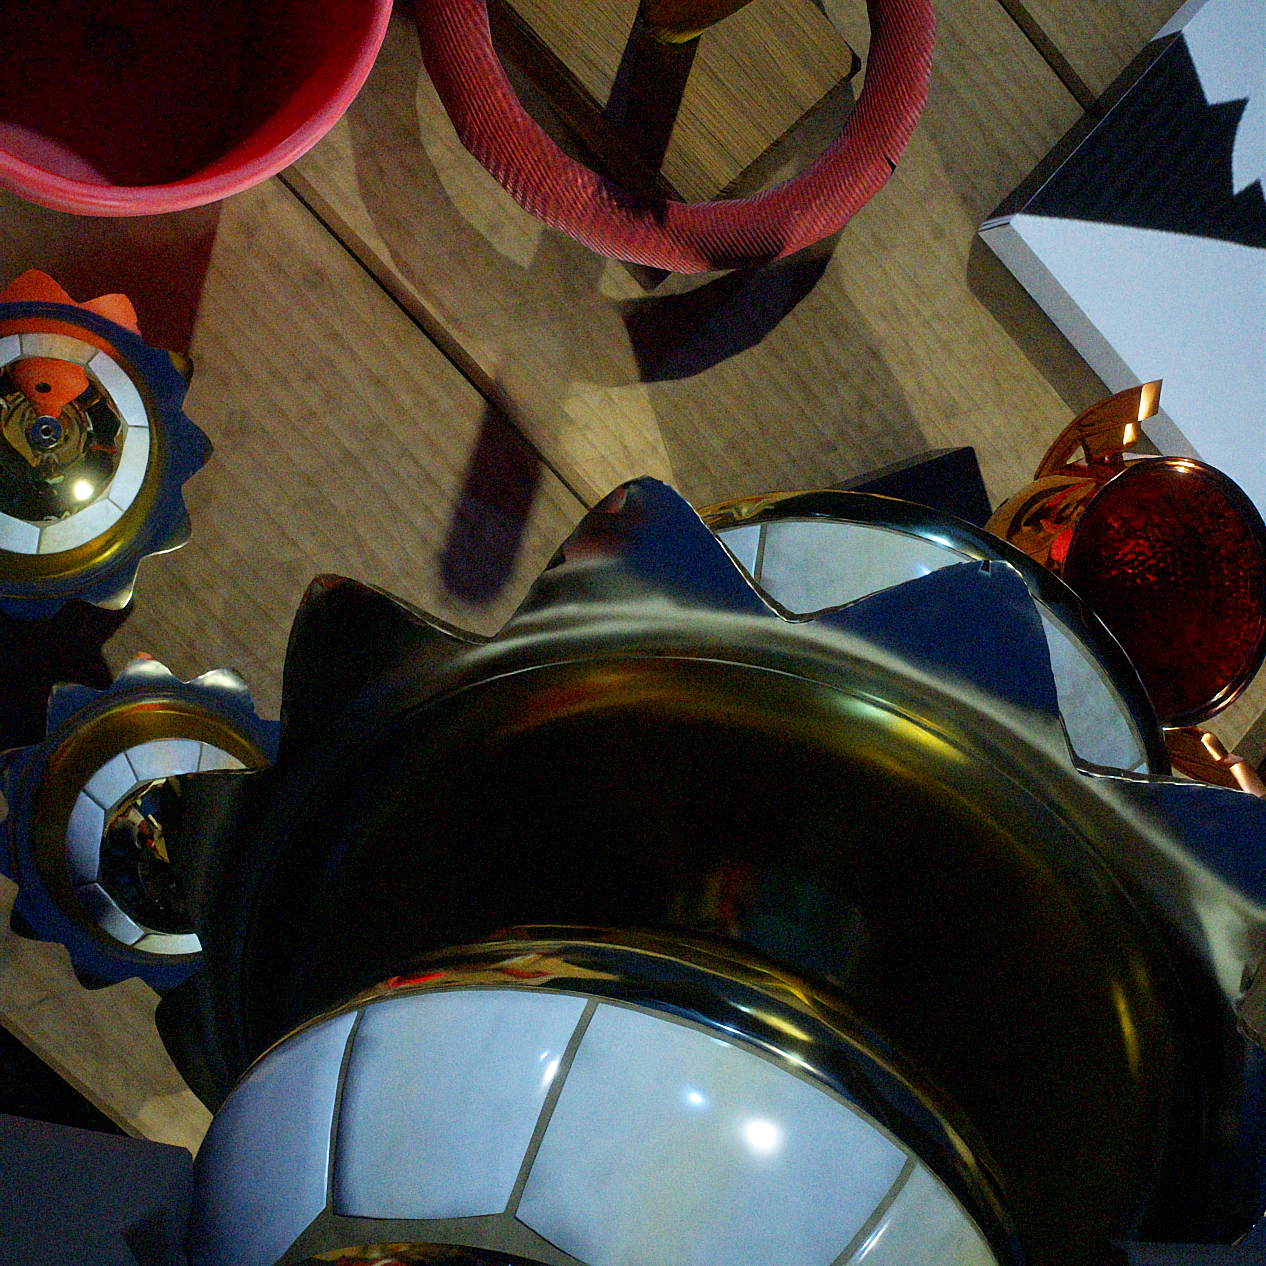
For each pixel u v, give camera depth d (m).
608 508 0.101
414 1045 0.082
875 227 0.501
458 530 0.462
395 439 0.455
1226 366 0.524
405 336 0.454
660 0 0.437
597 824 0.112
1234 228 0.524
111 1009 0.435
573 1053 0.080
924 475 0.484
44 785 0.386
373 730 0.108
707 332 0.484
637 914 0.117
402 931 0.117
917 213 0.506
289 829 0.112
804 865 0.110
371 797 0.110
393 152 0.450
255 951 0.117
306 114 0.354
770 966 0.089
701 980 0.085
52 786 0.387
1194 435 0.521
